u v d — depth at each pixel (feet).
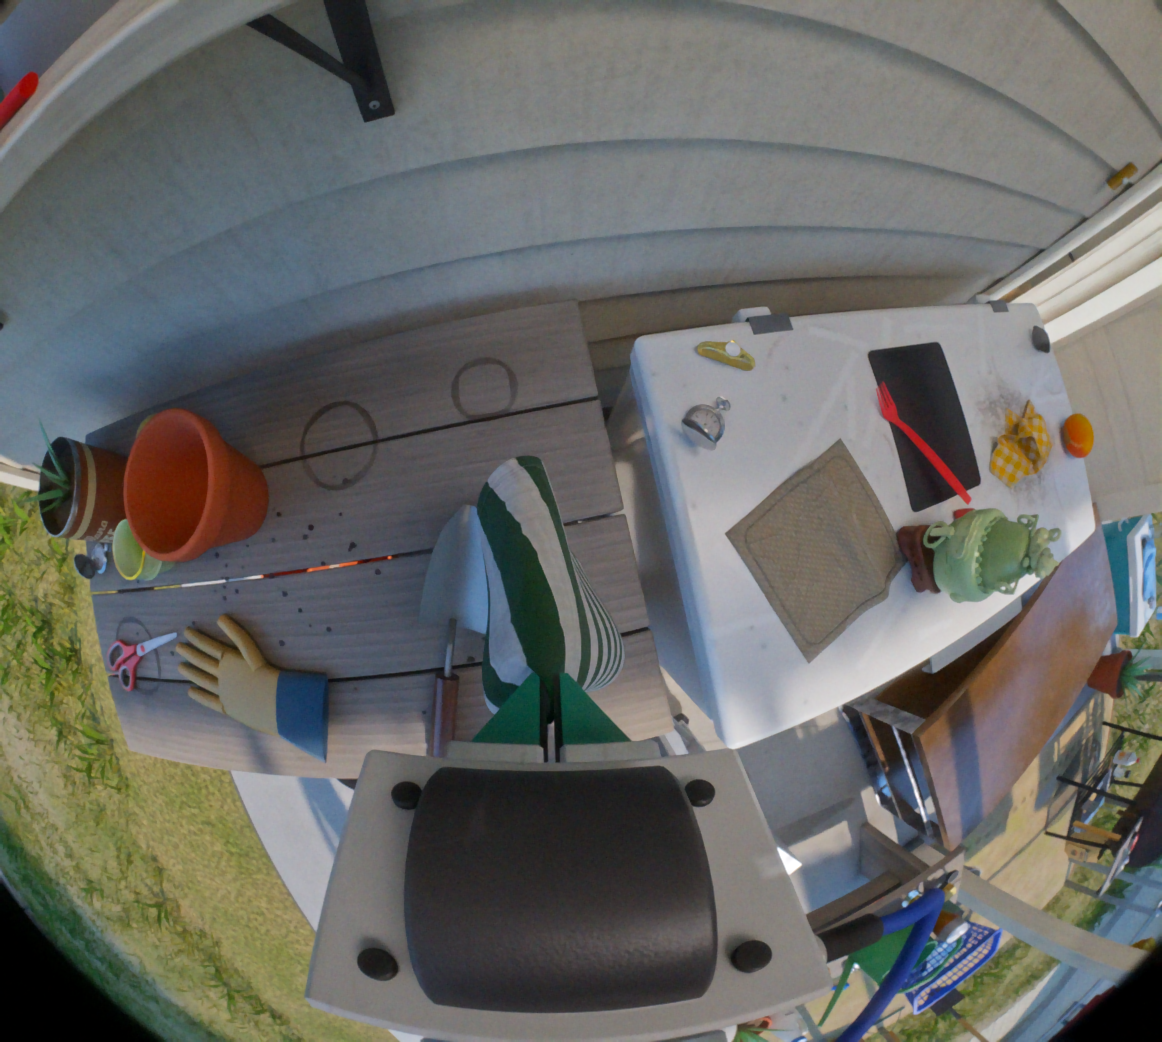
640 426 1.943
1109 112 0.768
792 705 1.510
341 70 0.551
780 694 1.517
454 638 1.477
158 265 0.988
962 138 1.196
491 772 0.201
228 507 1.221
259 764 1.289
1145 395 2.798
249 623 1.435
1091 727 4.315
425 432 1.740
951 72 0.894
